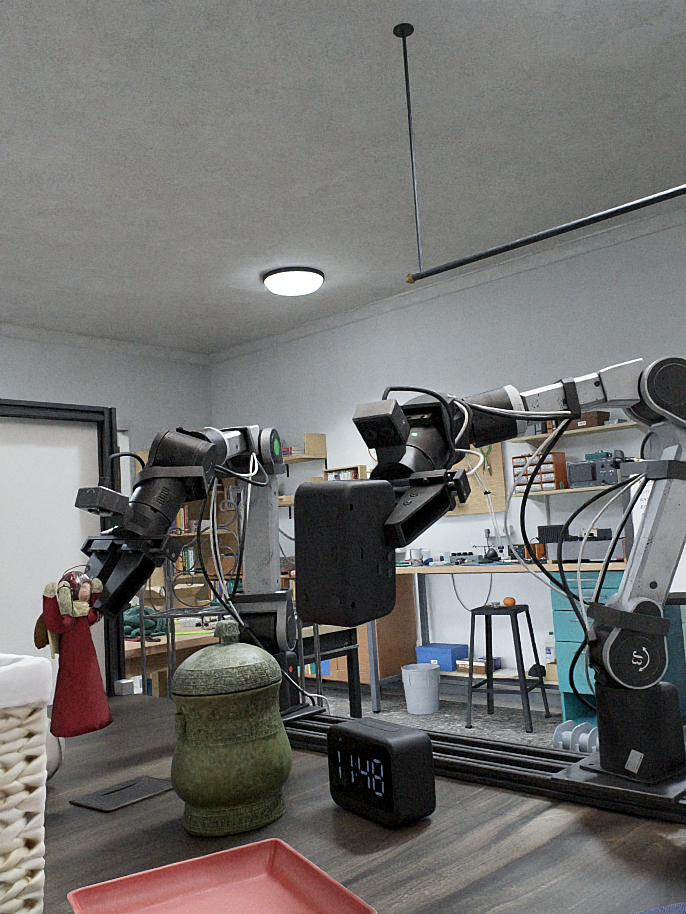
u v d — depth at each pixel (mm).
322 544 661
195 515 6983
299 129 3327
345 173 3762
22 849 633
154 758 1116
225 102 3086
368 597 676
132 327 6178
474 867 695
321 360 6354
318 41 2741
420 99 3154
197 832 811
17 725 637
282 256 4822
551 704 4926
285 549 6573
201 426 7167
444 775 951
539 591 5015
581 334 4873
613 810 809
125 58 2768
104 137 3292
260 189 3876
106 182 3699
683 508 847
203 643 2982
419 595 5512
